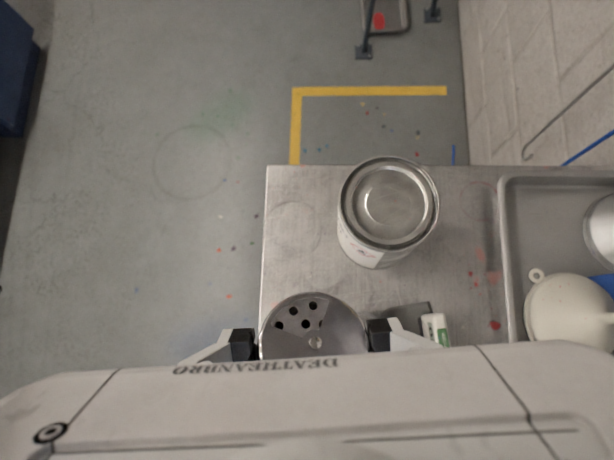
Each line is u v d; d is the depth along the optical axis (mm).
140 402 118
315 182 569
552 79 927
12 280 1512
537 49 998
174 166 1576
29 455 100
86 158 1609
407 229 419
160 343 1423
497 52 1245
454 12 1654
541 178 524
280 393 117
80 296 1481
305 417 106
